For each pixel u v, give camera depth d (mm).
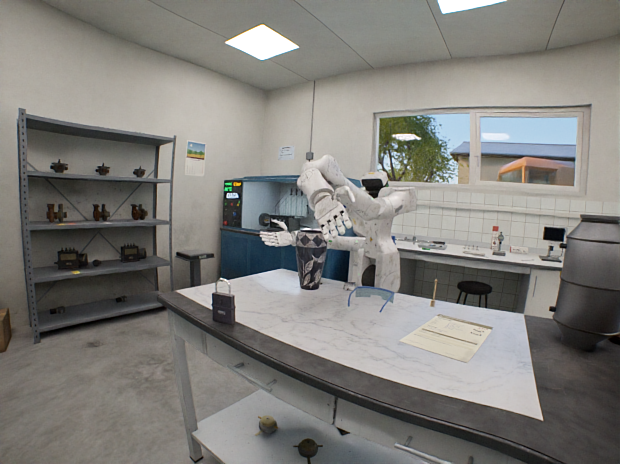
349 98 3592
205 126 3574
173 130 3197
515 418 421
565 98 2212
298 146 4084
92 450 1059
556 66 2228
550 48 2230
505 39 2231
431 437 476
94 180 2374
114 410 1306
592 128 2107
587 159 2177
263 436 1116
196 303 980
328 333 828
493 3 1798
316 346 743
